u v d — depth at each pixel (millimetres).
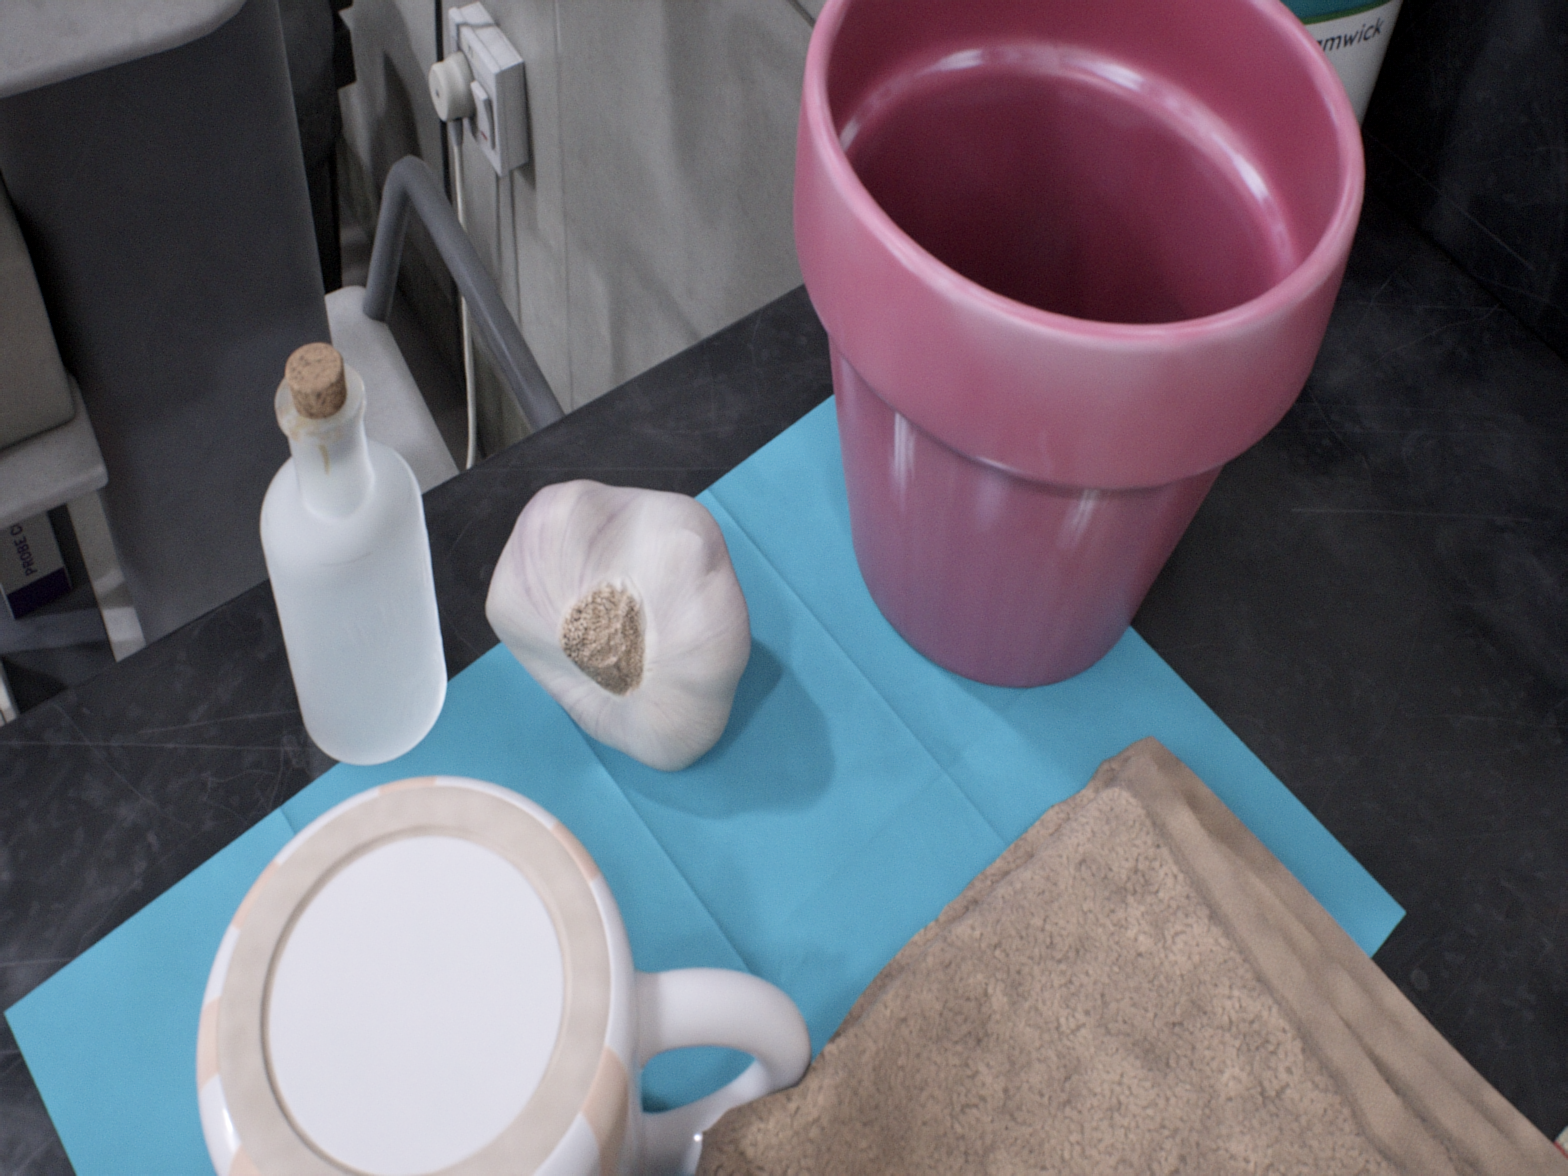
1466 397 514
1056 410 335
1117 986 369
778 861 400
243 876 387
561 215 1301
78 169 758
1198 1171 345
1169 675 441
